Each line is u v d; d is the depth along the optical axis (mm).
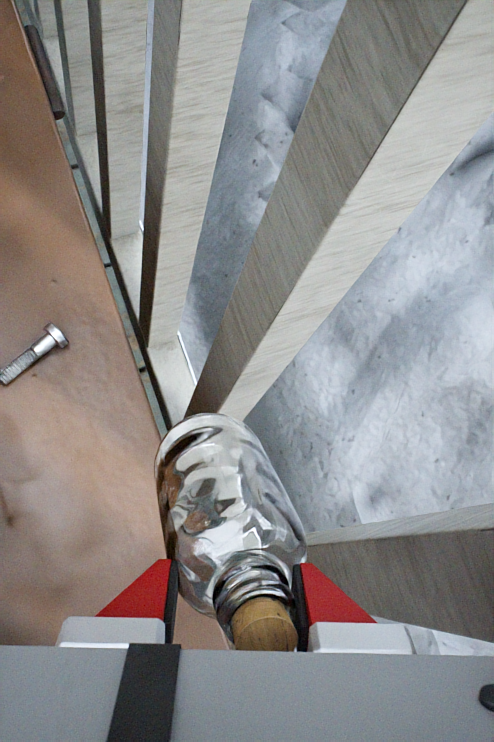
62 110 446
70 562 378
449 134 189
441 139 190
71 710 138
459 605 216
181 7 303
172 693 139
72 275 414
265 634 179
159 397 794
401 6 154
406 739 135
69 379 400
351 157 196
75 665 149
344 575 323
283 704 142
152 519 389
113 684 145
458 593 214
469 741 135
